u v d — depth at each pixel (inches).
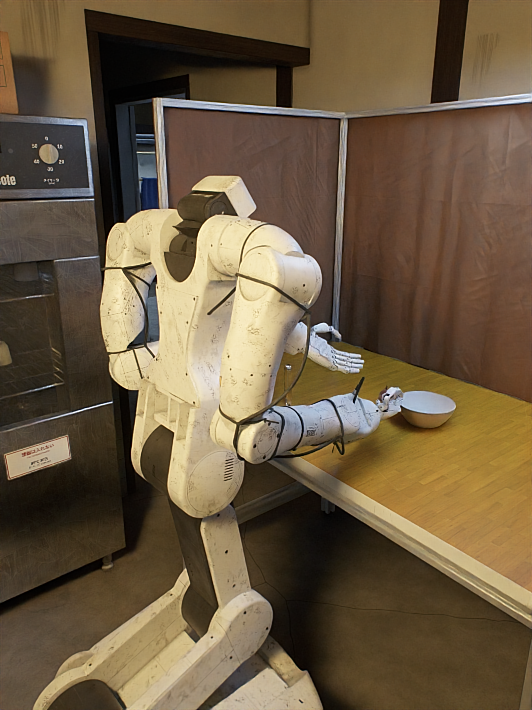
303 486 93.48
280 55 104.21
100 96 85.62
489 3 81.21
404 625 76.75
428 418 59.68
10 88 64.72
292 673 54.41
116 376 46.54
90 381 74.18
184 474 41.18
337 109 105.87
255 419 35.69
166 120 65.85
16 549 73.40
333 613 78.71
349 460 54.80
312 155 80.63
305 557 89.78
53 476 74.16
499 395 70.32
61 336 70.74
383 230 80.69
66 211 66.92
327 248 86.52
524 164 63.58
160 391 44.33
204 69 134.08
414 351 80.47
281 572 86.49
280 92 116.07
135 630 50.64
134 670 51.40
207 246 37.81
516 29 79.10
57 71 81.19
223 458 43.24
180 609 52.80
